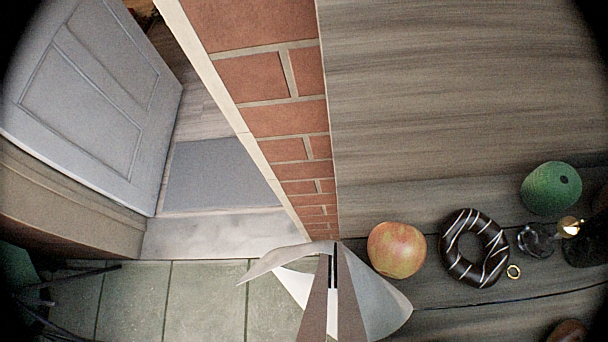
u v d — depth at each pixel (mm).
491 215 431
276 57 270
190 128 1703
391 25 206
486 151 383
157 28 2243
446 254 390
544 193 374
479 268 376
